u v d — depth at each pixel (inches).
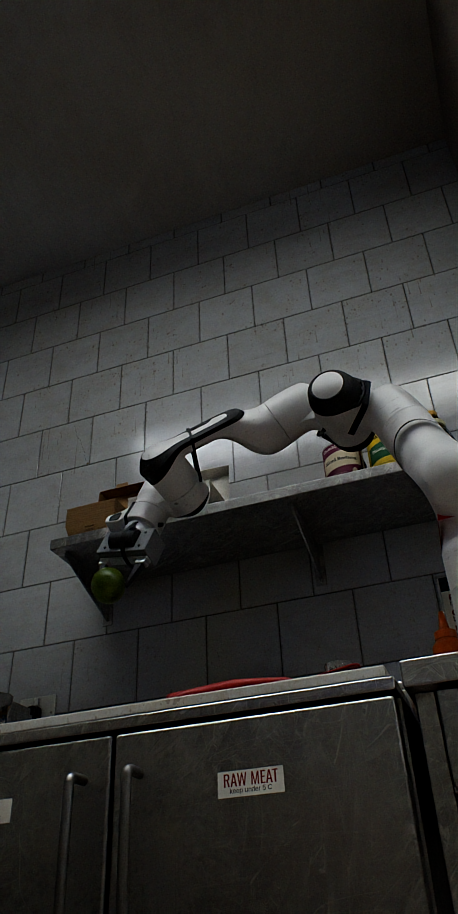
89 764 45.12
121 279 115.36
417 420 56.00
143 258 116.22
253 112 101.78
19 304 121.53
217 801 41.27
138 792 43.12
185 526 74.08
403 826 37.38
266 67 96.72
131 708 46.44
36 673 82.59
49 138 103.70
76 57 94.63
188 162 107.73
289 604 76.17
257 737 42.37
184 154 106.63
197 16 91.14
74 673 80.86
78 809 43.86
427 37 94.40
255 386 93.70
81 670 80.75
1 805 45.72
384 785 38.69
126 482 87.54
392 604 72.31
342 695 41.97
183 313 105.96
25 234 117.06
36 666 83.08
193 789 42.09
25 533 94.28
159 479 62.20
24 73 96.04
